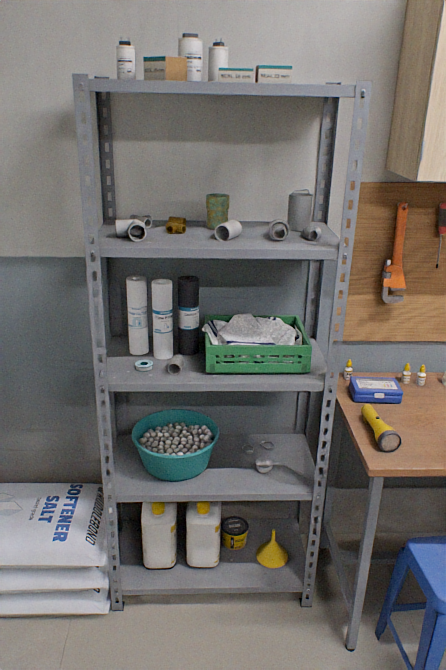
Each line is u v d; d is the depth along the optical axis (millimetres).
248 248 1536
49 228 1854
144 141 1761
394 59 1700
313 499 1874
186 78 1443
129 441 2120
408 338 2054
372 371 2115
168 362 1812
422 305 2005
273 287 1968
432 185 1841
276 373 1754
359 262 1933
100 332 1607
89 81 1355
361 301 1989
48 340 2010
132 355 1854
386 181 1841
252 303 1988
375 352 2084
